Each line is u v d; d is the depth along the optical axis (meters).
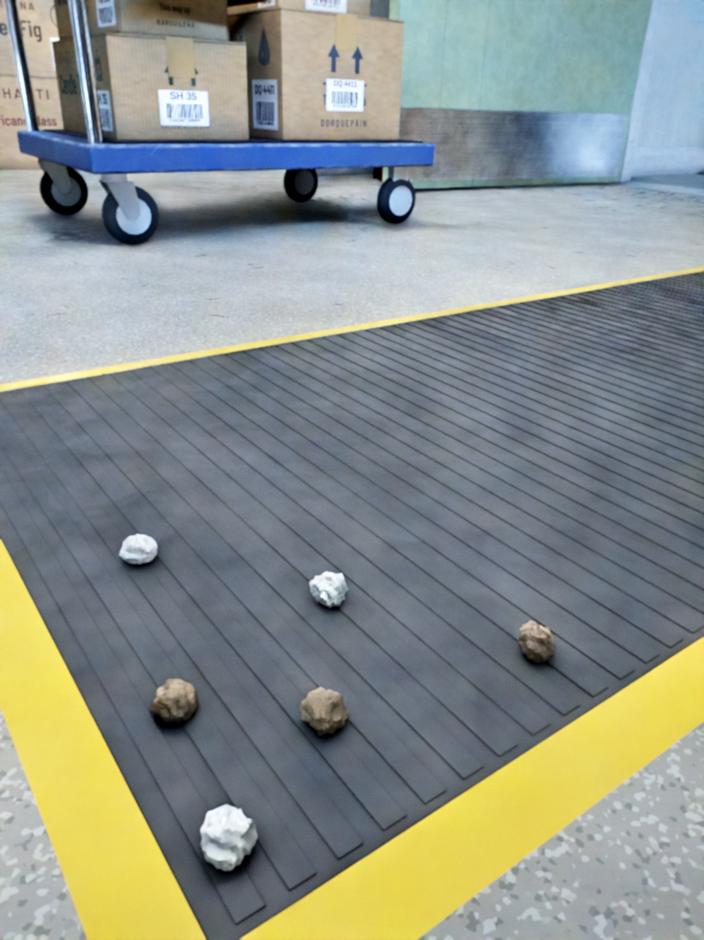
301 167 1.401
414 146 1.532
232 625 0.366
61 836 0.265
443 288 1.071
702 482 0.524
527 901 0.249
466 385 0.692
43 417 0.592
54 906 0.242
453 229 1.577
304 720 0.304
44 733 0.305
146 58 1.225
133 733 0.303
